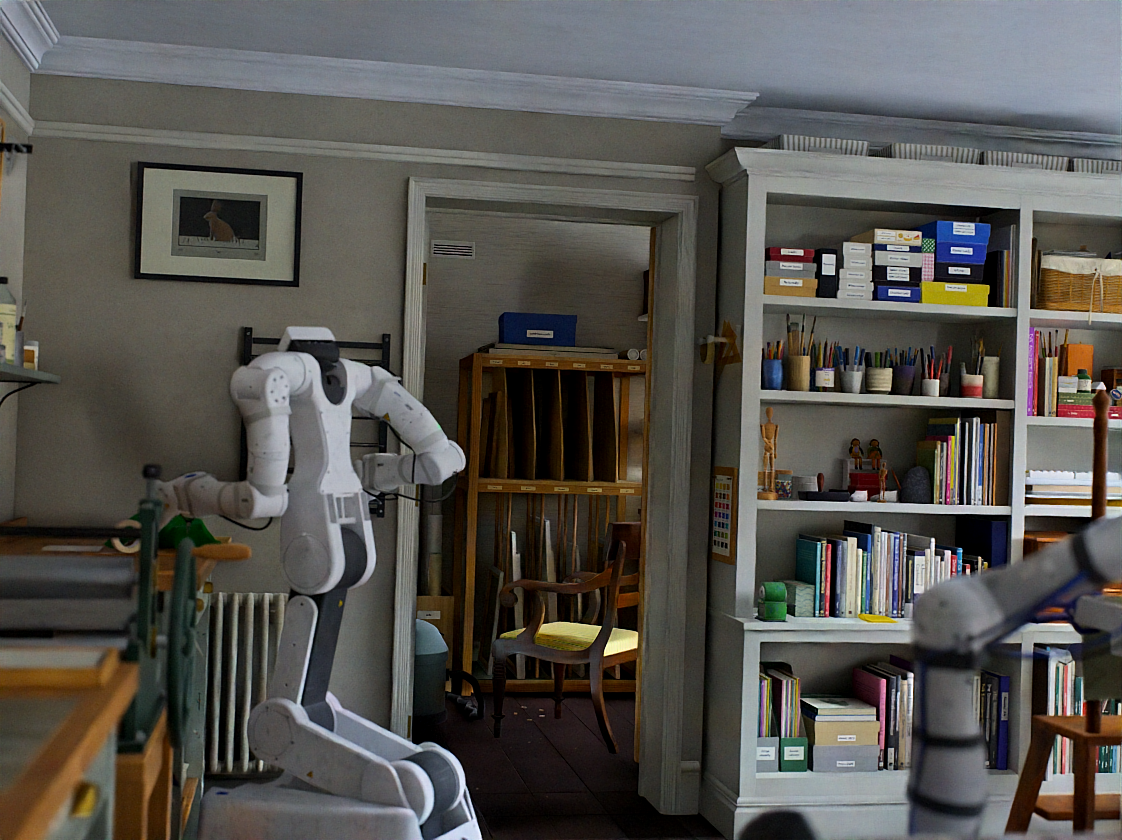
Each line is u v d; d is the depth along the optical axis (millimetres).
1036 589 1650
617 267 7329
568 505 7270
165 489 3419
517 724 5929
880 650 4774
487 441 6832
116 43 4175
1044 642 4454
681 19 3795
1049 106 4603
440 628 6630
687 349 4579
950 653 1655
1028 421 4559
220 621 4217
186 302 4301
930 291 4516
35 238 4220
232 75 4298
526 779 4970
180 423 4295
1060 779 4461
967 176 4464
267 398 3123
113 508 4256
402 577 4399
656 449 4777
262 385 3121
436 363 7147
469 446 6591
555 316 6775
